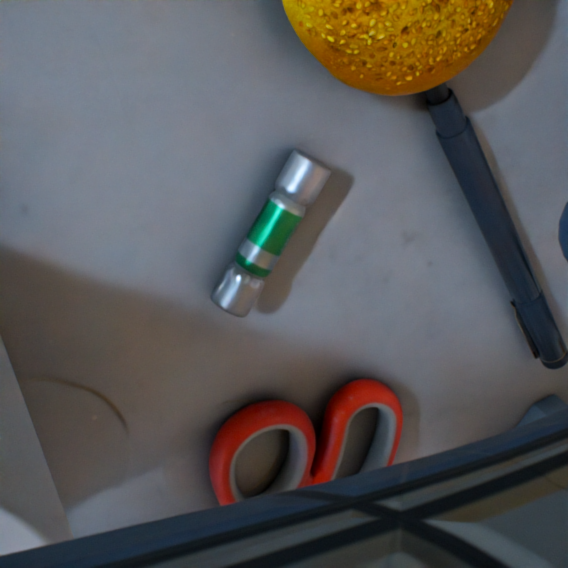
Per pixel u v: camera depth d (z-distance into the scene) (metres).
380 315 0.317
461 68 0.251
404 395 0.342
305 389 0.317
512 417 0.378
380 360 0.327
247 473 0.324
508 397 0.370
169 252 0.267
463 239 0.317
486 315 0.341
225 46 0.244
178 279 0.272
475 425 0.369
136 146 0.246
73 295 0.259
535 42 0.291
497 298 0.340
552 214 0.332
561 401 0.378
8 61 0.221
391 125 0.281
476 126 0.296
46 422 0.275
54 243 0.249
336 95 0.267
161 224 0.261
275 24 0.248
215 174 0.261
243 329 0.292
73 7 0.222
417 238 0.308
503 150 0.306
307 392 0.318
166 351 0.283
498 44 0.285
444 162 0.297
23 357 0.261
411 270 0.313
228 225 0.271
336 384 0.323
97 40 0.228
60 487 0.289
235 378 0.300
